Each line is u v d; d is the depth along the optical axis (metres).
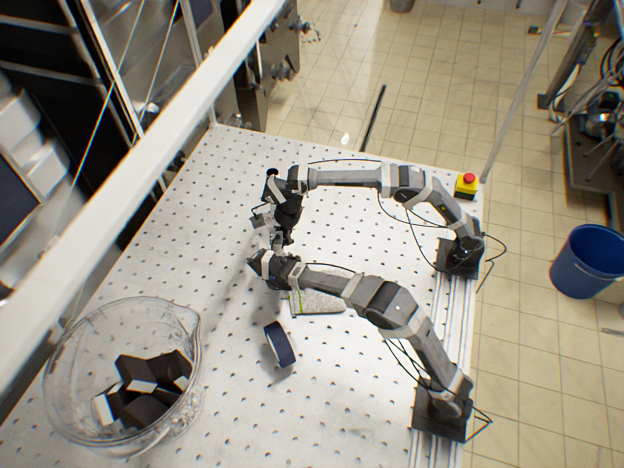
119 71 1.377
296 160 1.621
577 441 1.795
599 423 1.837
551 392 1.913
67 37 1.287
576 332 2.083
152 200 1.902
